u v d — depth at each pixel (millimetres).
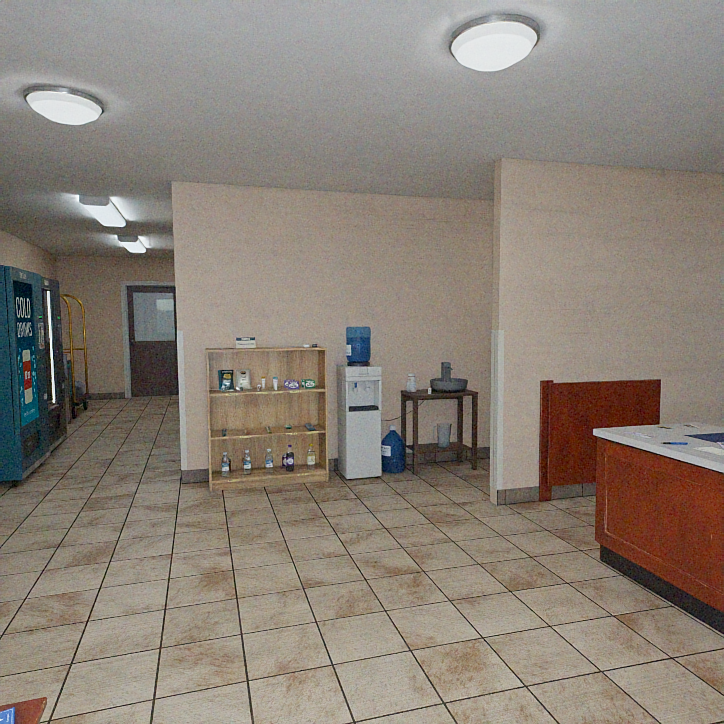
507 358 4145
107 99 2947
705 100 3035
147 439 6648
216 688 2156
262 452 4977
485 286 5483
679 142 3740
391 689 2139
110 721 1997
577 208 4211
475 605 2750
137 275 10095
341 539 3574
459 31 2229
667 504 2752
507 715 2003
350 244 5076
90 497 4488
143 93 2866
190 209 4677
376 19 2172
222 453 4881
